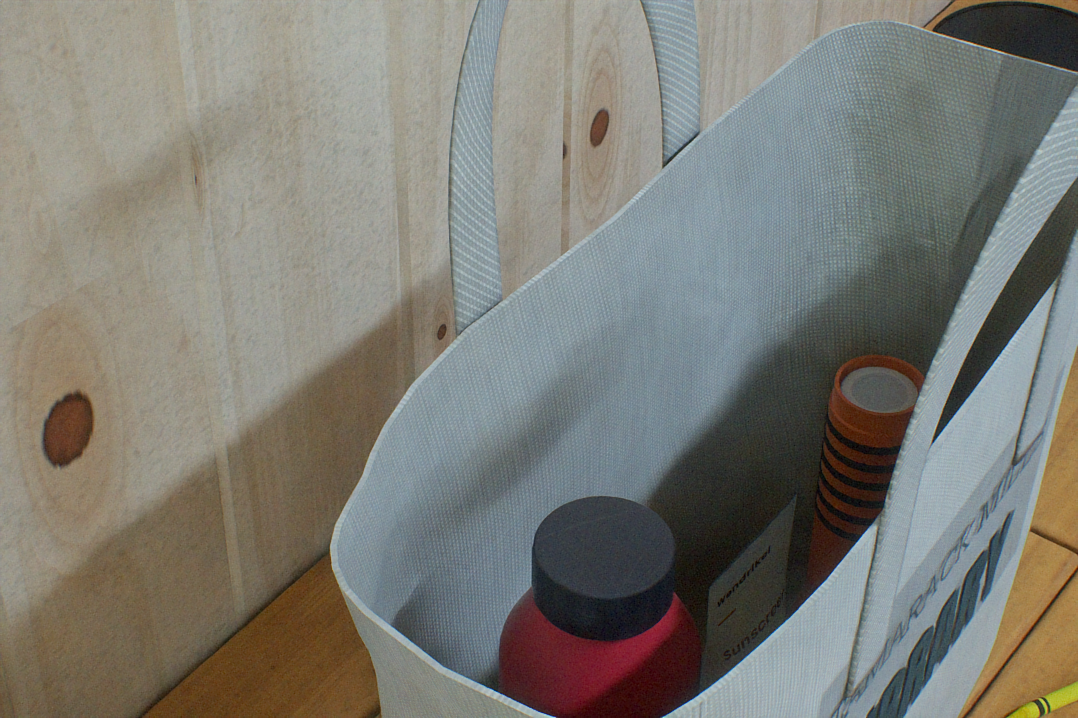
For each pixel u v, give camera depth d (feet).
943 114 3.075
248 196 3.043
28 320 2.758
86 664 3.176
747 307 3.208
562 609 2.421
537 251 3.812
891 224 3.213
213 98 2.889
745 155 2.982
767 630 2.963
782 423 3.435
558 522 2.476
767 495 3.517
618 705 2.465
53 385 2.852
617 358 2.836
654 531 2.467
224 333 3.129
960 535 2.692
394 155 3.310
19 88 2.575
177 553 3.256
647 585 2.403
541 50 3.544
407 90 3.264
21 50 2.552
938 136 3.096
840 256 3.269
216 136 2.928
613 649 2.450
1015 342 2.519
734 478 3.412
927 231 3.188
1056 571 3.564
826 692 2.414
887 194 3.192
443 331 3.651
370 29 3.124
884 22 3.067
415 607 2.657
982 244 3.148
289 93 3.025
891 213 3.203
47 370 2.830
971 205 3.127
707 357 3.148
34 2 2.538
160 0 2.740
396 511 2.510
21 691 3.073
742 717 2.217
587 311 2.704
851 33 3.067
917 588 2.600
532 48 3.517
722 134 2.897
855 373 3.067
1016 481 2.865
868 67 3.103
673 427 3.133
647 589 2.402
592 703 2.463
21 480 2.877
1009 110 3.024
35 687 3.093
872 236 3.244
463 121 2.387
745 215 3.067
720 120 2.879
